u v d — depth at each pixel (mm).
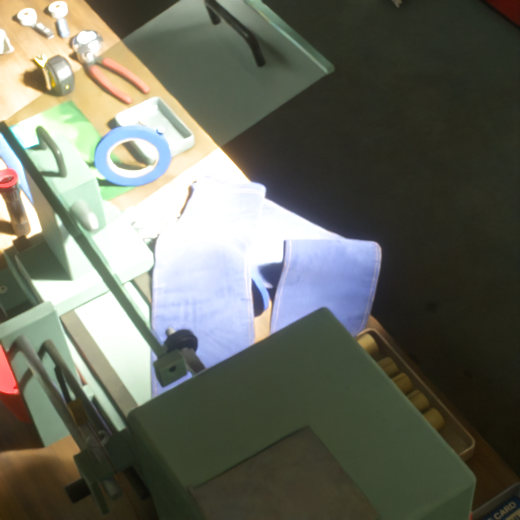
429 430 1073
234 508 1029
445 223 2894
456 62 3318
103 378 1518
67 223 1201
